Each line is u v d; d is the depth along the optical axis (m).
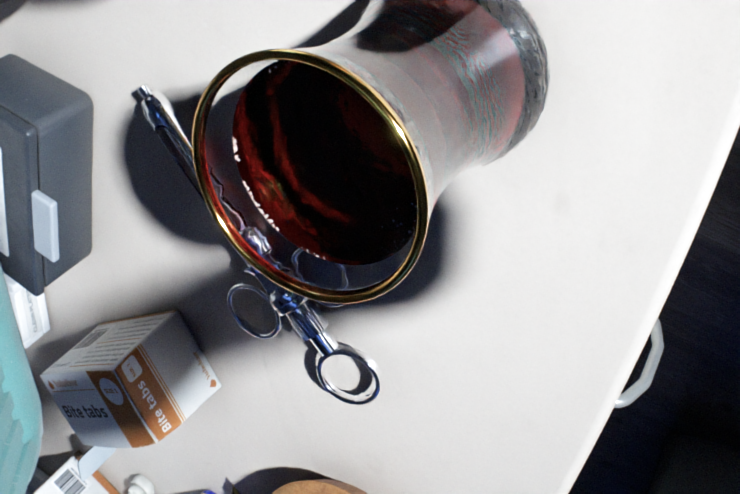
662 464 1.290
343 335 0.331
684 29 0.209
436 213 0.280
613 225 0.249
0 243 0.354
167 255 0.361
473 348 0.301
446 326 0.302
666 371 1.292
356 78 0.161
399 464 0.354
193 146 0.190
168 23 0.296
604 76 0.228
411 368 0.321
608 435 1.415
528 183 0.257
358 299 0.188
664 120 0.225
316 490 0.367
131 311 0.397
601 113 0.234
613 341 0.270
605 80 0.228
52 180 0.333
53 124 0.317
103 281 0.397
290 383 0.362
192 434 0.425
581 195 0.250
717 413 1.279
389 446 0.351
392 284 0.181
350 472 0.374
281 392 0.369
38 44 0.338
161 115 0.302
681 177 0.231
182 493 0.467
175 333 0.371
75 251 0.373
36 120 0.311
